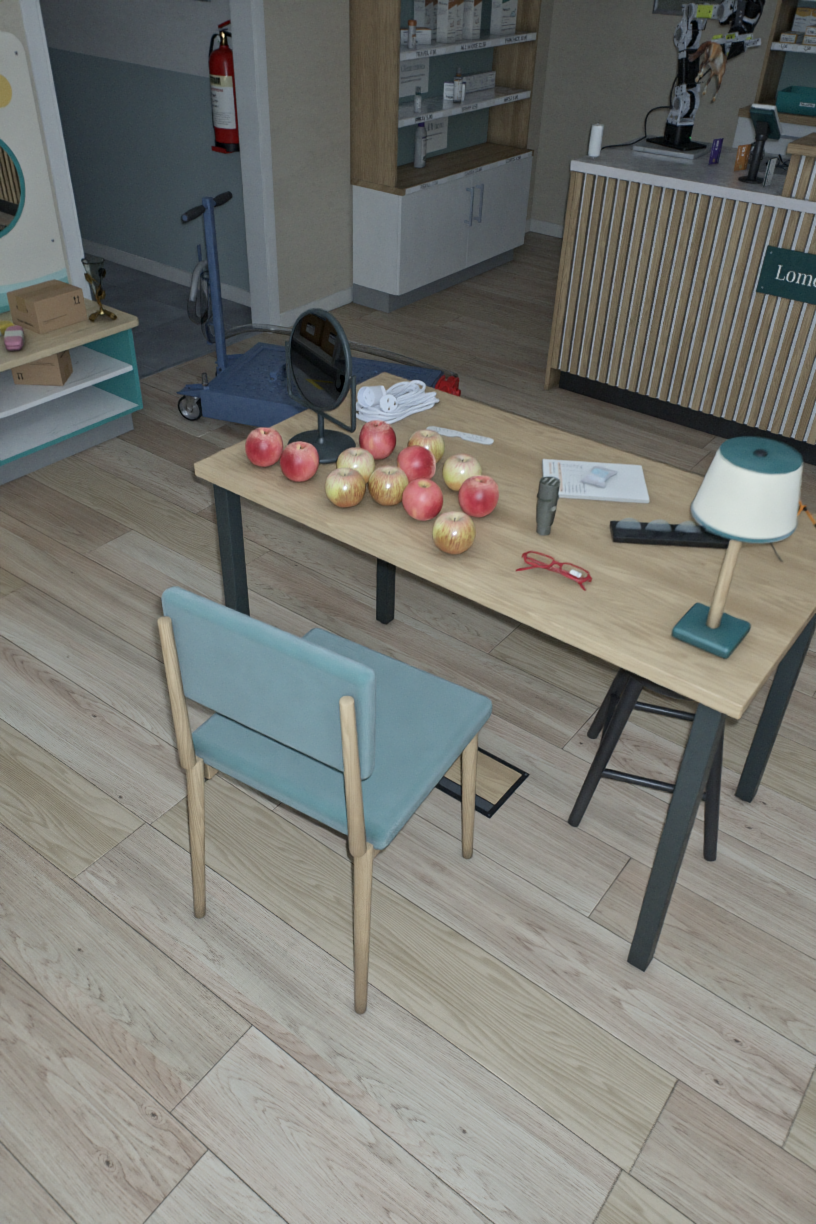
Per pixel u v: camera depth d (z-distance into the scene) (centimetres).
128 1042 179.1
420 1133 167.6
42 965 191.2
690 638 156.3
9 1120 167.7
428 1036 181.5
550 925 201.8
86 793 227.1
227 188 467.7
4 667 262.6
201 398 369.3
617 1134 168.6
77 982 188.4
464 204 500.5
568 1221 157.6
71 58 491.5
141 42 458.5
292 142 431.9
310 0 410.7
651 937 186.5
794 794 233.8
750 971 194.8
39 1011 183.5
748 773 226.0
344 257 488.7
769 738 217.8
